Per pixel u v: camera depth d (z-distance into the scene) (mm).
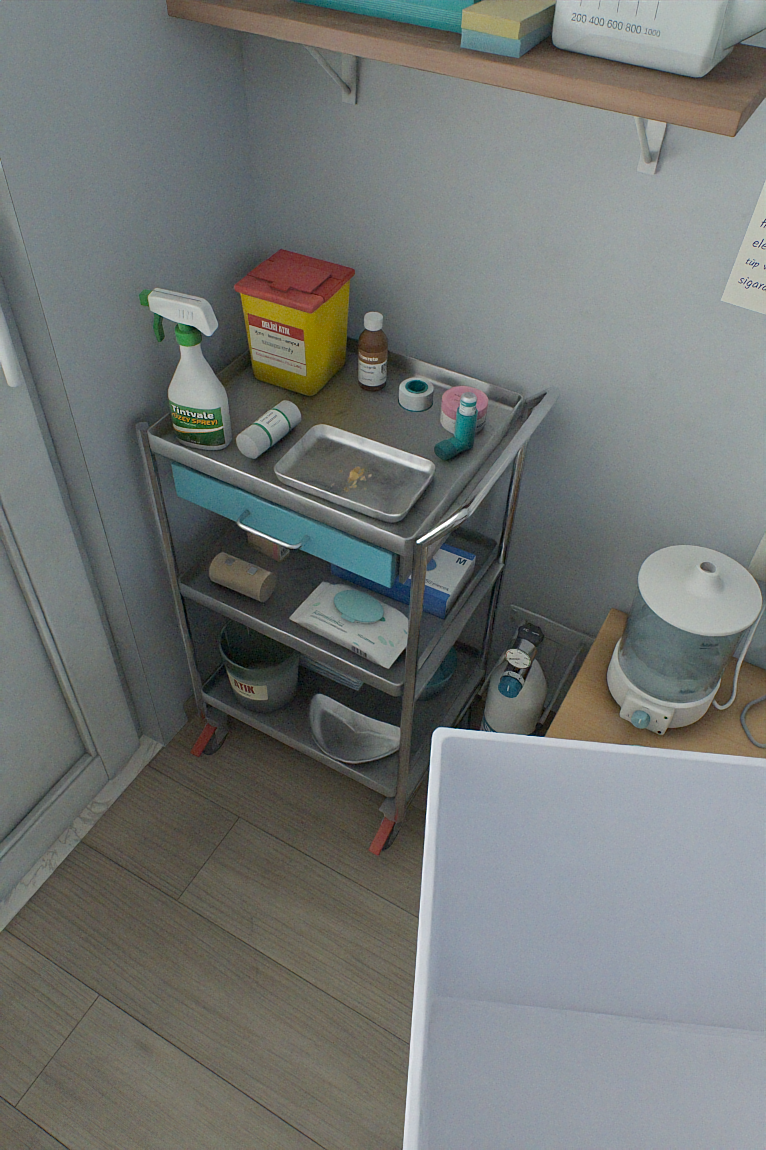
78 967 1514
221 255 1371
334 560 1213
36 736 1519
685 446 1284
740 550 1351
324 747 1618
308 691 1714
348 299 1325
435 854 717
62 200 1061
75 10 978
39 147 1004
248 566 1449
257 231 1426
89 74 1026
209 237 1329
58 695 1530
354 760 1569
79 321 1160
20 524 1256
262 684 1596
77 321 1156
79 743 1645
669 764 792
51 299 1104
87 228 1112
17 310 1123
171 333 1335
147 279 1244
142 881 1622
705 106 805
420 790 1768
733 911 875
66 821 1662
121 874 1630
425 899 690
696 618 1190
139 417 1344
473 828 853
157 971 1513
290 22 950
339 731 1649
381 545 1126
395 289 1364
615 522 1438
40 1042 1431
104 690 1608
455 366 1400
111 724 1673
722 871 853
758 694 1413
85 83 1026
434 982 955
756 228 1049
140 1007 1472
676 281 1138
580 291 1213
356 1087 1400
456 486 1180
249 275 1278
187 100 1181
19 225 1020
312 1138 1350
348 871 1647
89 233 1118
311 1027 1459
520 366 1339
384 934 1568
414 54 906
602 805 826
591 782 812
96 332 1195
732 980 919
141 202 1177
